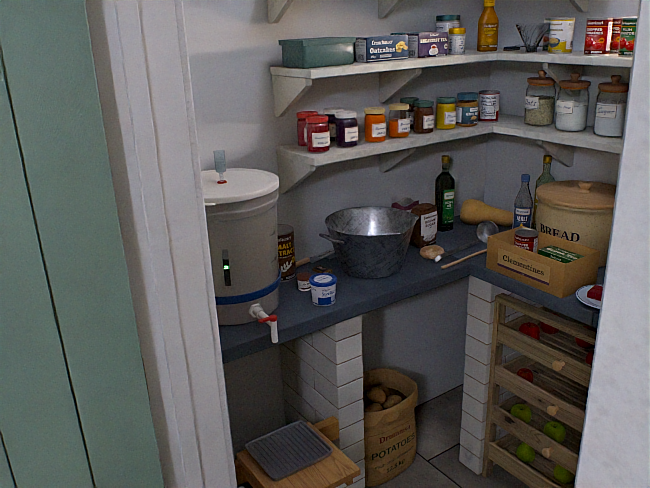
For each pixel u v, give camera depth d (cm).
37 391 97.6
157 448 111.8
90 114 89.3
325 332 187.8
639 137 22.5
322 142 181.5
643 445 25.3
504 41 232.2
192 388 117.7
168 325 109.7
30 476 101.2
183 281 110.3
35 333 94.7
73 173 90.6
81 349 99.2
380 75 209.9
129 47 92.8
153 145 99.1
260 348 164.6
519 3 222.6
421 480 229.3
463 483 226.8
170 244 106.9
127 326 101.9
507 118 229.4
